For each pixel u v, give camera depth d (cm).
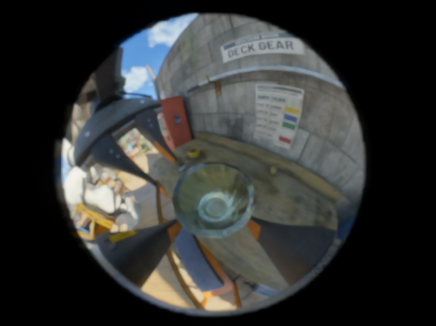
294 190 29.9
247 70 20.7
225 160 56.8
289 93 18.5
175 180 47.7
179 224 6.2
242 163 52.3
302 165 31.9
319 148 19.1
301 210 20.8
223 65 27.9
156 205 31.9
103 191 11.2
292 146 33.2
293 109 22.1
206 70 36.7
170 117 68.9
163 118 67.6
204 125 81.8
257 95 31.4
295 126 26.1
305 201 22.8
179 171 53.7
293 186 31.8
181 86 64.5
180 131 85.3
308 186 27.9
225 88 41.0
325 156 16.8
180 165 58.8
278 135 36.9
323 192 18.7
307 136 23.0
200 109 70.7
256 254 14.9
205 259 44.5
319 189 21.4
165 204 119.8
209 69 34.9
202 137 87.5
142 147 308.2
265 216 25.6
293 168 34.3
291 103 21.0
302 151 29.2
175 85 69.0
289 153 36.6
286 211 23.9
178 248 51.7
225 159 57.7
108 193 13.2
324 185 17.9
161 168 59.2
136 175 5.3
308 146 24.7
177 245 54.3
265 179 39.9
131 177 188.7
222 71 32.0
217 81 39.4
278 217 23.3
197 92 58.2
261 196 33.0
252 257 14.4
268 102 29.9
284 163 38.1
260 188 36.4
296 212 21.4
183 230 68.6
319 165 21.6
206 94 54.2
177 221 6.1
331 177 14.8
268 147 46.7
